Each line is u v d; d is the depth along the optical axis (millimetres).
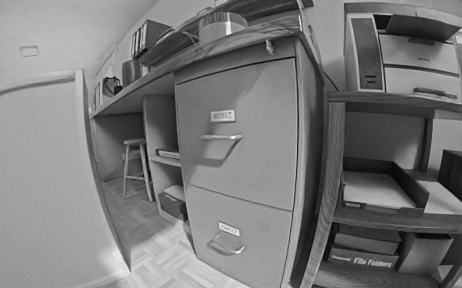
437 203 242
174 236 760
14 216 189
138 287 432
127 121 1671
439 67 168
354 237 394
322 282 371
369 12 241
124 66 724
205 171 464
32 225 239
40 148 274
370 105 296
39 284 202
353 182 471
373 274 333
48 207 292
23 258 183
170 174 982
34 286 181
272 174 348
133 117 1729
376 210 310
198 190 500
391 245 316
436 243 213
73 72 308
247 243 430
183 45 1166
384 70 270
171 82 604
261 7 712
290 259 369
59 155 323
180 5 1174
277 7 701
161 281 481
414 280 230
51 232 290
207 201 487
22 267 168
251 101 342
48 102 276
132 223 838
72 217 354
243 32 292
